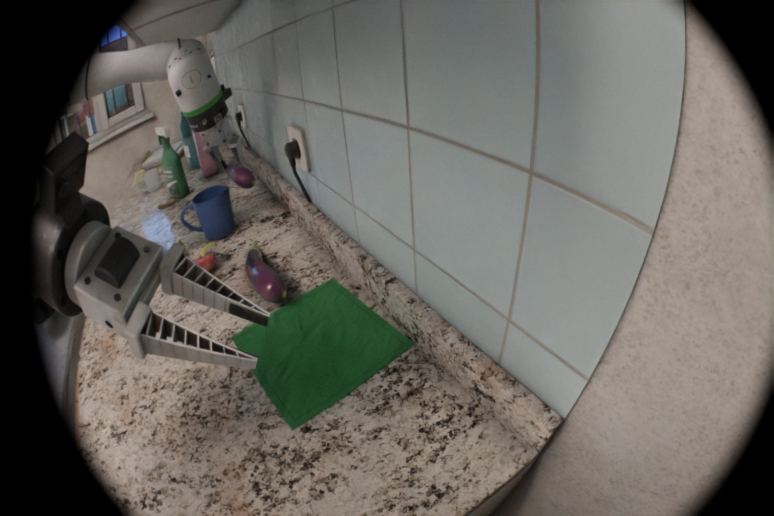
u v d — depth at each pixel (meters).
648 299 0.195
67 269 0.150
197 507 0.273
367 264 0.527
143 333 0.178
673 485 0.197
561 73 0.181
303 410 0.405
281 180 0.811
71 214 0.147
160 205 0.935
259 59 0.673
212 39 1.263
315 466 0.344
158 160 1.365
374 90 0.357
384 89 0.341
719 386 0.152
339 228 0.613
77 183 0.145
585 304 0.243
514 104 0.224
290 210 0.804
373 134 0.397
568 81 0.180
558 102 0.194
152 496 0.265
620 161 0.176
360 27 0.323
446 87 0.270
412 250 0.433
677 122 0.132
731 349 0.140
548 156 0.221
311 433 0.380
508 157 0.252
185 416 0.380
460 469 0.339
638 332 0.210
